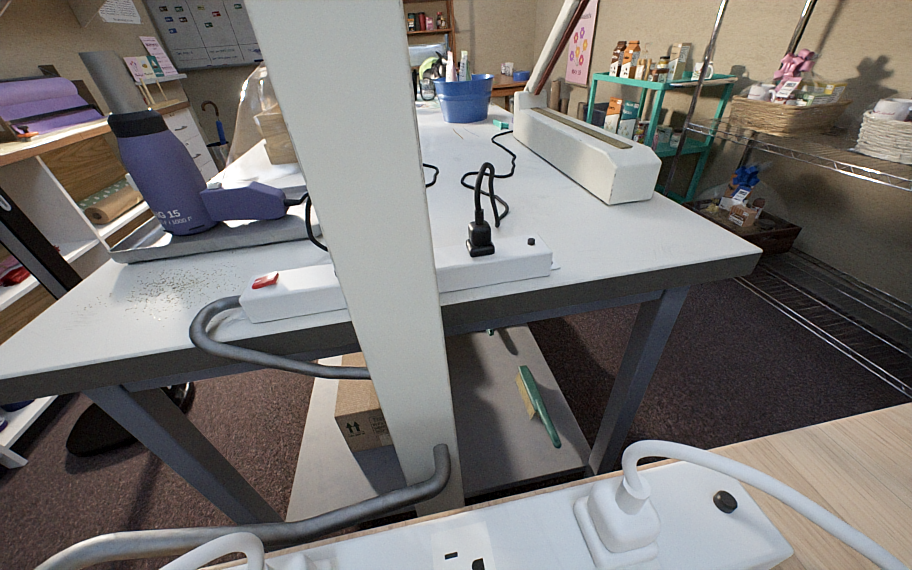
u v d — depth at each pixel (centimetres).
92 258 165.7
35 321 39.8
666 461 22.6
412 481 33.2
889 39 128.2
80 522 103.2
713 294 169.2
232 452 118.2
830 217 154.8
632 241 45.6
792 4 156.4
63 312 40.9
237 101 410.2
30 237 92.3
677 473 18.6
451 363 119.0
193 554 9.9
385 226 17.3
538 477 87.0
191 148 243.1
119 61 43.8
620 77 206.3
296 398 134.9
